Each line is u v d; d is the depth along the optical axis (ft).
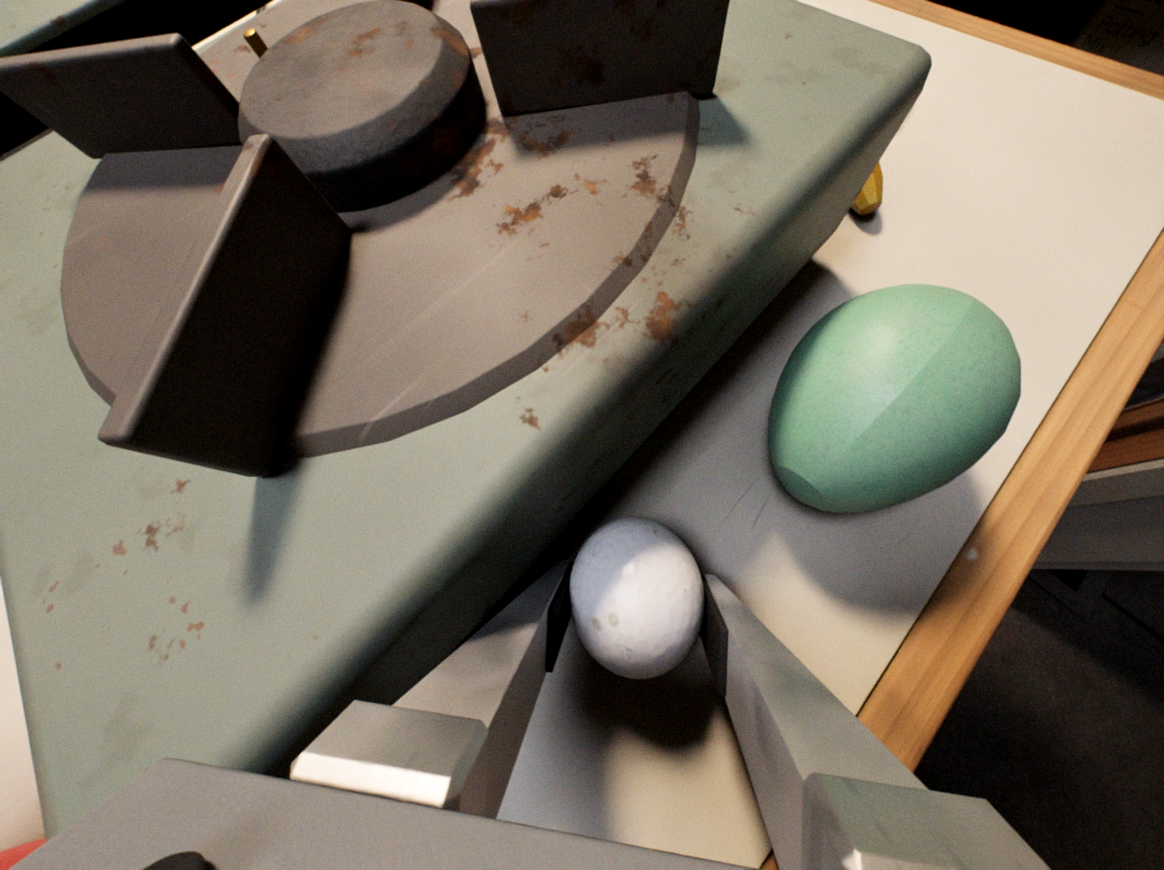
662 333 0.271
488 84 0.386
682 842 0.357
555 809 0.376
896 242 0.574
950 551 0.421
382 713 0.176
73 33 0.581
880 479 0.319
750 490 0.466
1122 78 0.645
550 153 0.336
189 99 0.353
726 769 0.373
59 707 0.216
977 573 0.409
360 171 0.307
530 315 0.271
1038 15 2.975
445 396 0.254
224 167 0.380
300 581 0.228
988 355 0.297
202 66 0.338
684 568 0.331
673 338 0.277
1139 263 0.522
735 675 0.271
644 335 0.268
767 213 0.297
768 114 0.334
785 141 0.320
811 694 0.220
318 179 0.309
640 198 0.300
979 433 0.301
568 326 0.268
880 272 0.558
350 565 0.229
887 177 0.622
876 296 0.354
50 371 0.310
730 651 0.287
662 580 0.314
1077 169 0.589
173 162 0.389
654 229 0.292
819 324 0.389
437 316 0.281
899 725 0.370
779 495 0.461
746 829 0.356
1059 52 0.683
